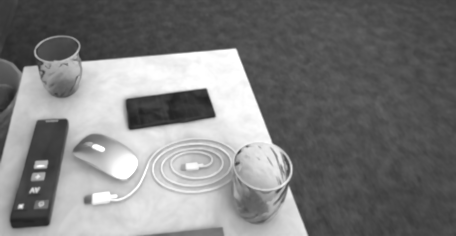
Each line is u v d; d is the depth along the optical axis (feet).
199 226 2.123
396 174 4.306
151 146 2.518
